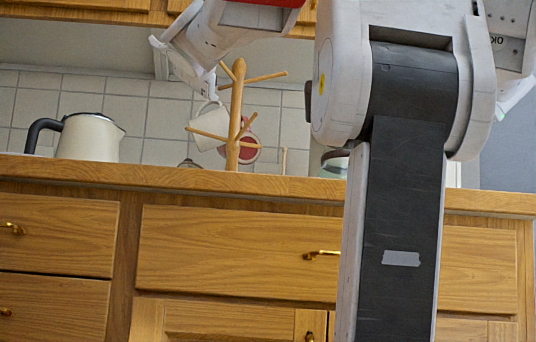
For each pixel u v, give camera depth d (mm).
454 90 1328
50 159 1850
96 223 1833
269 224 1849
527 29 1410
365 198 1311
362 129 1340
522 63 1476
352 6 1359
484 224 1891
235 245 1832
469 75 1338
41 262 1803
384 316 1288
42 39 2468
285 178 1860
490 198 1866
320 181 1861
